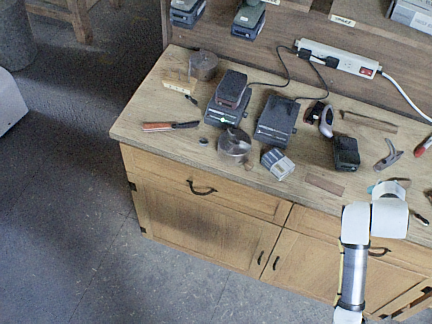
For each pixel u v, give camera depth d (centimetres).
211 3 129.6
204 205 143.6
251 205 133.1
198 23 138.1
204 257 185.2
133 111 132.5
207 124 131.1
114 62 273.4
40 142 232.8
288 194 118.9
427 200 119.6
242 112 130.4
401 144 131.4
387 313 164.3
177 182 138.0
